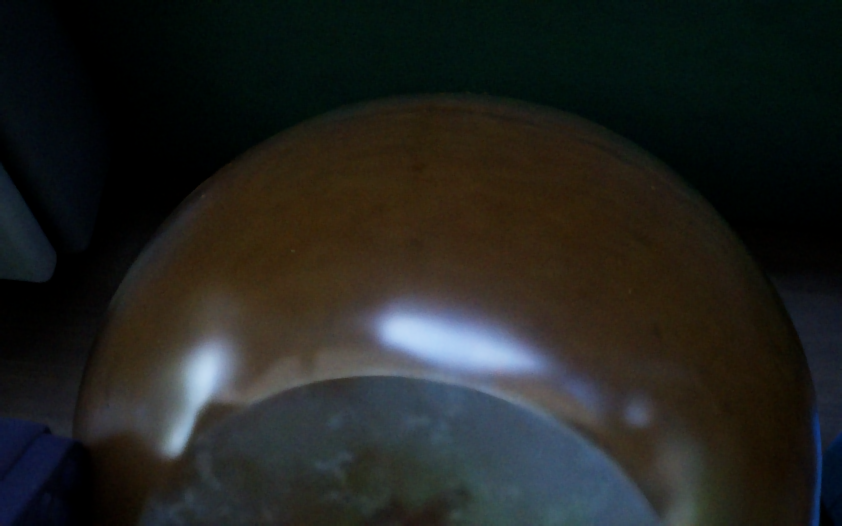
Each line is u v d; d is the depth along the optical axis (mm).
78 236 349
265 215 145
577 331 135
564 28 311
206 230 149
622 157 153
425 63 330
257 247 142
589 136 154
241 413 135
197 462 138
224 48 336
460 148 146
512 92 336
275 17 322
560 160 148
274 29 326
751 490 141
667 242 145
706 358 140
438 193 141
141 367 145
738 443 140
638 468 133
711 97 327
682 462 136
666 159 352
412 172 143
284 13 320
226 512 140
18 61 303
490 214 140
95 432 149
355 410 134
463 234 138
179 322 143
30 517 132
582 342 134
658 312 139
